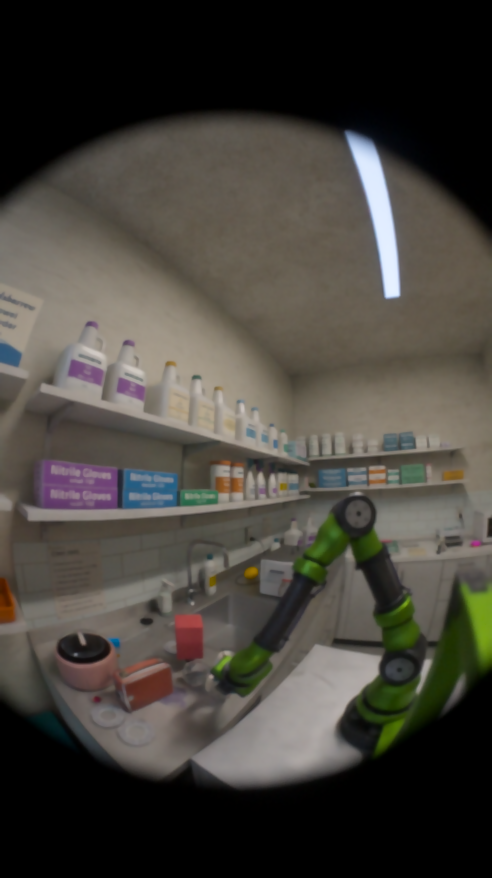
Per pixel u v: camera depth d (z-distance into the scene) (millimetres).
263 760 191
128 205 708
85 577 692
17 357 436
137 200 690
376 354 2066
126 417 704
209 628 1004
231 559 1465
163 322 1128
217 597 1107
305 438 2456
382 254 894
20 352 442
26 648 427
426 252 787
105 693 359
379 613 304
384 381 2175
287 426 2506
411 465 1807
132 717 300
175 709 356
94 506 611
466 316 1151
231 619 1137
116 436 892
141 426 818
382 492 2079
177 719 321
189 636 542
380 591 310
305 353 2224
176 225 885
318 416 2556
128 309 940
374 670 413
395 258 890
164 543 1035
